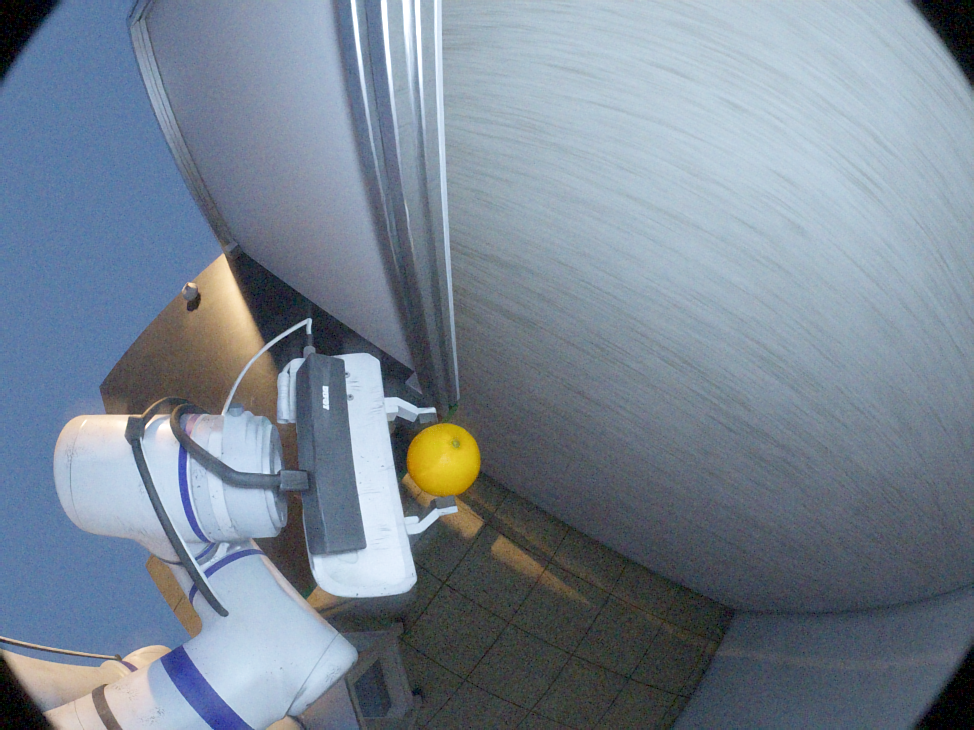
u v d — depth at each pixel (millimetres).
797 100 107
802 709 318
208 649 137
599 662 971
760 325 250
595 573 1173
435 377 437
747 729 437
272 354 609
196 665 118
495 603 1112
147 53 230
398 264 287
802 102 105
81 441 119
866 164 97
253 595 196
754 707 503
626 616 1071
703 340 308
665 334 335
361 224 341
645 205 246
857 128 86
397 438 536
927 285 98
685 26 117
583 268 339
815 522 360
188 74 265
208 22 165
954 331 85
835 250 156
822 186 135
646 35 137
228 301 681
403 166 192
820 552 395
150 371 572
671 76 153
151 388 550
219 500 163
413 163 197
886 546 250
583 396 521
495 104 245
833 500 305
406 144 182
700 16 104
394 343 555
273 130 288
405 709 719
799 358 239
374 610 1070
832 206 138
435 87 167
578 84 195
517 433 806
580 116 217
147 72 266
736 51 110
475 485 1358
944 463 123
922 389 136
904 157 66
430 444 261
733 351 291
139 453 137
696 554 757
